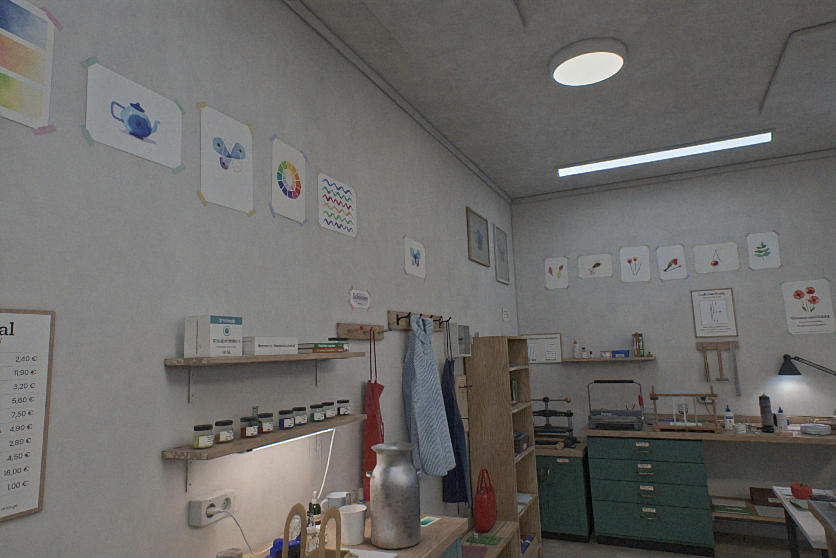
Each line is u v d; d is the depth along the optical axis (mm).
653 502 4122
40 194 1306
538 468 4479
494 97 3298
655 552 4110
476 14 2430
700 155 4488
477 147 4092
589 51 2720
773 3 2527
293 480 2044
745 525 4448
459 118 3572
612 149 4257
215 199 1808
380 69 2924
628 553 4102
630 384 4905
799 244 4513
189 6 1792
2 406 1188
